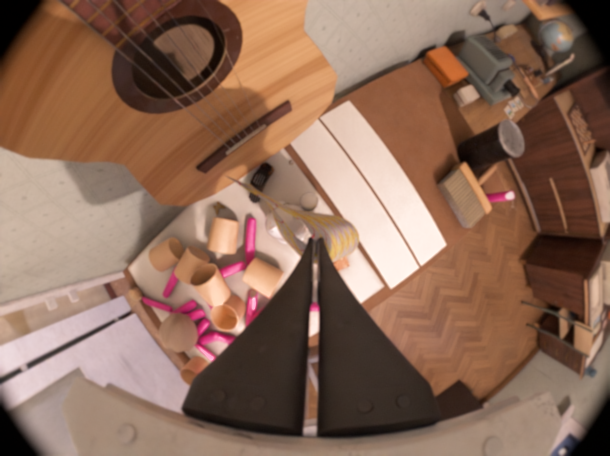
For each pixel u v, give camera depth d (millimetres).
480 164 496
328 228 244
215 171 354
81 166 233
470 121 595
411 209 580
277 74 220
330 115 578
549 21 323
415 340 1398
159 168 237
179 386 1364
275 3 121
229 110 232
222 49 214
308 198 397
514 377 1301
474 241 1348
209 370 57
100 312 1170
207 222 607
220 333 611
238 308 554
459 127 561
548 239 1127
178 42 164
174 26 142
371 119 575
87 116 103
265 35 153
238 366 59
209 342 581
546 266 990
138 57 147
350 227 387
